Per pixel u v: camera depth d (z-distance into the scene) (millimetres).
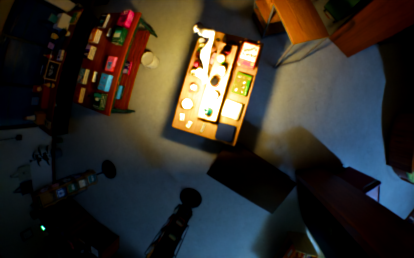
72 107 3077
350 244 932
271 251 2680
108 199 3084
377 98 2219
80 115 3048
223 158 2235
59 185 1705
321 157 2463
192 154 2748
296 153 2521
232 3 2486
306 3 1442
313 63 2383
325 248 1509
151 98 2783
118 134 2923
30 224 2260
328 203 1428
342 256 1028
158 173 2857
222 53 1671
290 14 1485
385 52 2090
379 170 2281
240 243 2749
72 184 1952
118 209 3065
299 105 2468
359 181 1754
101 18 1966
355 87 2290
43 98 2396
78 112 3054
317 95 2412
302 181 2223
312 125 2457
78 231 2560
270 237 2665
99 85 1984
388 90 2154
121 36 1891
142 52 2548
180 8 2611
